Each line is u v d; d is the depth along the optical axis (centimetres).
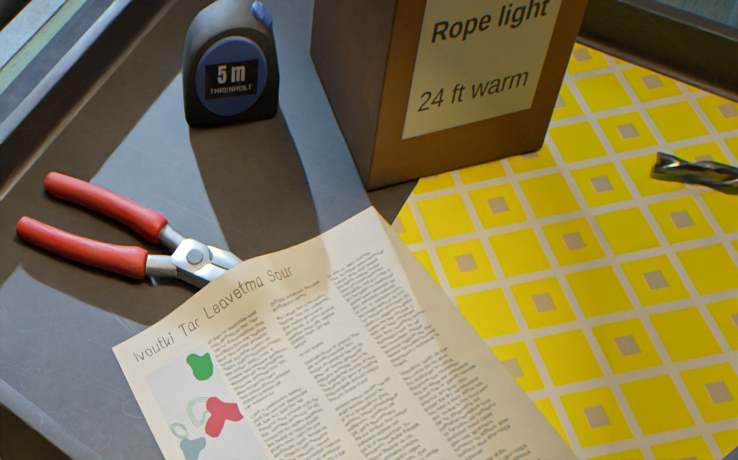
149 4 71.8
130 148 65.5
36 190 64.4
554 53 55.4
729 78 61.1
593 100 62.4
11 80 213.5
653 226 56.2
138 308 57.8
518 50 54.7
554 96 57.7
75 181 62.4
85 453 49.0
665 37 62.3
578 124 61.4
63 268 60.3
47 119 66.2
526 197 58.7
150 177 63.7
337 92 63.4
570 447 49.2
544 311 53.9
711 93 61.6
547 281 55.0
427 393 51.9
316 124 64.6
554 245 56.4
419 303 55.2
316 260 58.0
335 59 62.7
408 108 56.3
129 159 64.9
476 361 52.6
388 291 56.0
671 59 62.9
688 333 52.0
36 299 59.2
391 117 56.6
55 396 55.0
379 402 52.0
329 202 60.6
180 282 58.5
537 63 55.6
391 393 52.2
